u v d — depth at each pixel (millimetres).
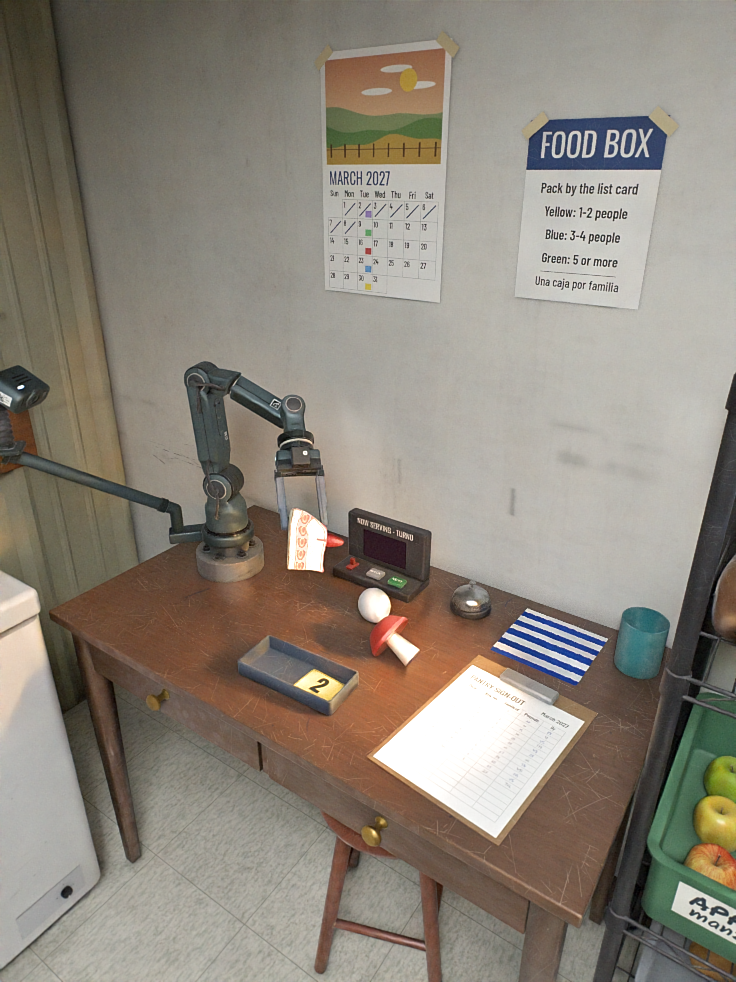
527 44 1057
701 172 985
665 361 1102
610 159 1043
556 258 1141
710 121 958
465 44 1109
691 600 751
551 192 1109
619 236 1074
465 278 1250
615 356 1144
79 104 1669
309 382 1554
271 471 1730
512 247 1180
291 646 1218
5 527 1845
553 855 874
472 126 1148
